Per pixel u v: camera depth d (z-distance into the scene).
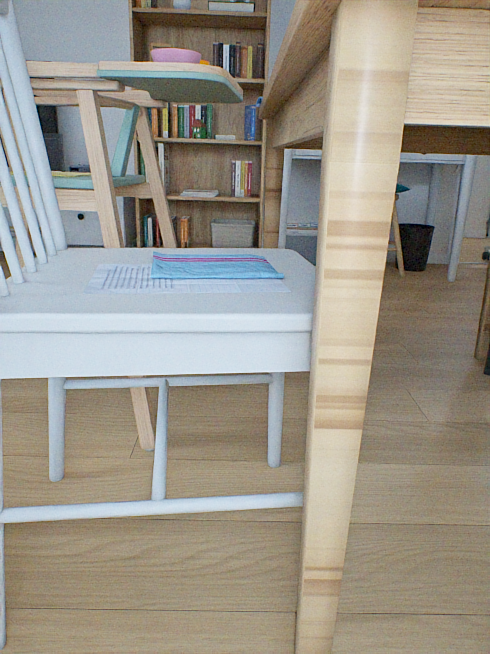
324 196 0.424
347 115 0.382
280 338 0.576
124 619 0.712
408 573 0.808
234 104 2.996
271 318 0.550
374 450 1.150
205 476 1.036
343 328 0.438
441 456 1.135
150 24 2.849
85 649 0.667
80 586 0.764
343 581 0.789
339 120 0.384
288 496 0.650
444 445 1.180
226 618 0.719
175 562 0.815
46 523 0.890
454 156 2.631
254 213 3.195
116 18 2.877
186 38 2.885
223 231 2.978
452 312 2.243
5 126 0.697
